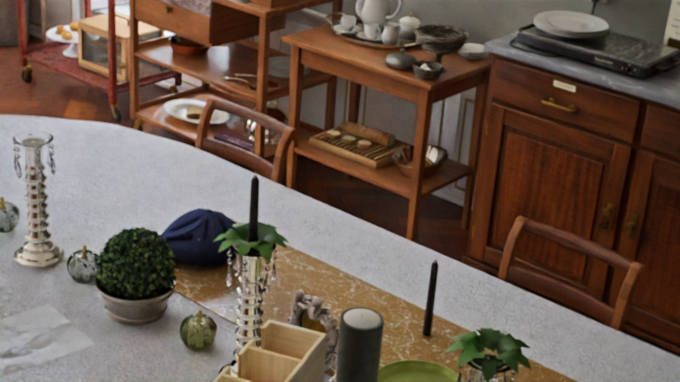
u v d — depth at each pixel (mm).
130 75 5303
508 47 3984
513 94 4008
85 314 2592
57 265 2787
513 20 4584
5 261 2787
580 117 3859
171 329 2561
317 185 5094
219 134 5139
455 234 4745
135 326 2561
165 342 2511
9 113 5610
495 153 4132
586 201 3943
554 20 4057
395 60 4247
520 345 1952
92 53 5700
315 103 5433
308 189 5048
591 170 3894
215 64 5158
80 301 2642
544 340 2628
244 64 5187
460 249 4624
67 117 5617
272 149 5087
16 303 2614
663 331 3891
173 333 2546
